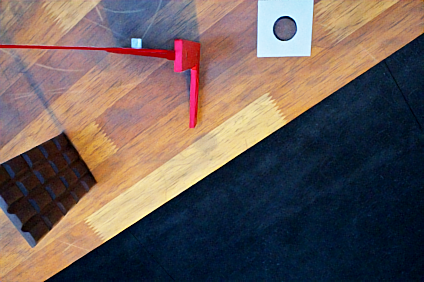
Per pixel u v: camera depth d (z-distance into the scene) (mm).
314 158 1191
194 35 291
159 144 330
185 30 291
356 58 286
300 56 290
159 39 295
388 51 281
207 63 299
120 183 349
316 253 1327
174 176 340
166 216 1328
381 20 274
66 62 310
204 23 287
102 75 311
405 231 1259
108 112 323
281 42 286
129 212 360
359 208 1243
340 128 1145
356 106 1115
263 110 309
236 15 283
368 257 1313
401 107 1102
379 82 1081
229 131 319
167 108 316
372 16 273
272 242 1327
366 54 284
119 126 327
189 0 282
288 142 1179
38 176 274
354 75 291
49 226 260
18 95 325
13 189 240
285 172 1219
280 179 1231
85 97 320
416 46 1032
